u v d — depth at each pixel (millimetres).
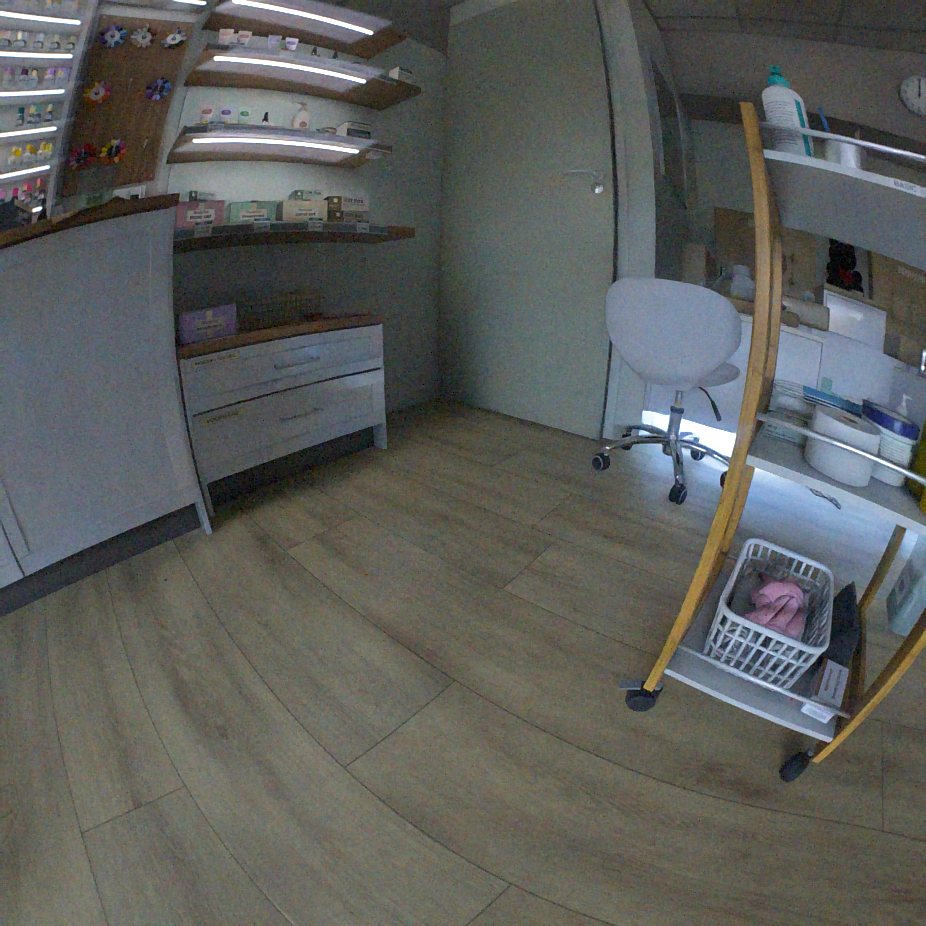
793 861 166
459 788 423
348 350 1301
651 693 515
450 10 1258
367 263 1643
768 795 298
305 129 998
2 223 259
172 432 817
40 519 521
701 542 976
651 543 988
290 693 554
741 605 498
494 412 2011
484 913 225
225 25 564
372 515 1110
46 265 405
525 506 1174
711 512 1121
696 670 465
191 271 1056
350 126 1138
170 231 651
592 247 1411
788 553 534
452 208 1792
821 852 153
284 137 910
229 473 1062
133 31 336
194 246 953
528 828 356
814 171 201
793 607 430
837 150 204
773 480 1324
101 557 724
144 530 836
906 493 253
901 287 1143
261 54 652
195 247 974
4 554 416
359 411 1409
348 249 1543
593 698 570
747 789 326
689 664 479
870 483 283
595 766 444
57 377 520
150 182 769
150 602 678
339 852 300
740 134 1583
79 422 597
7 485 429
